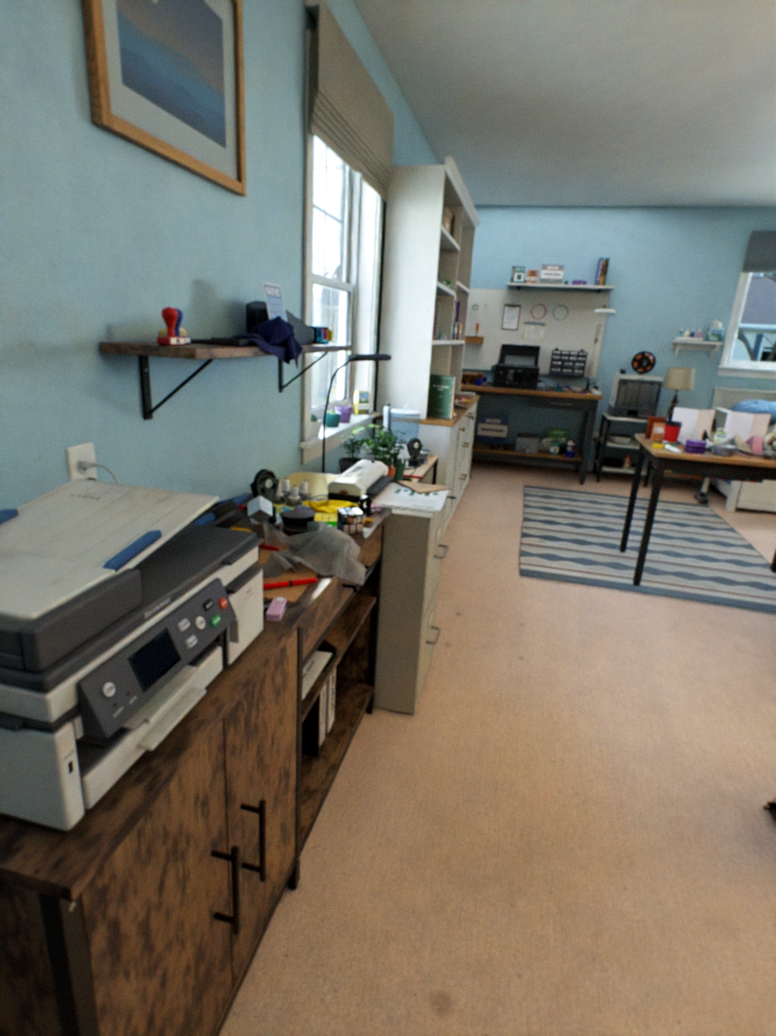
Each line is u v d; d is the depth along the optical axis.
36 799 0.575
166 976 0.781
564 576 3.191
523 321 5.608
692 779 1.749
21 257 0.942
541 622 2.665
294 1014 1.096
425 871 1.399
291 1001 1.117
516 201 5.202
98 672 0.582
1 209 0.898
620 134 3.416
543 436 5.899
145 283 1.243
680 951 1.251
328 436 2.408
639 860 1.464
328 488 1.815
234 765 0.908
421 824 1.531
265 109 1.651
